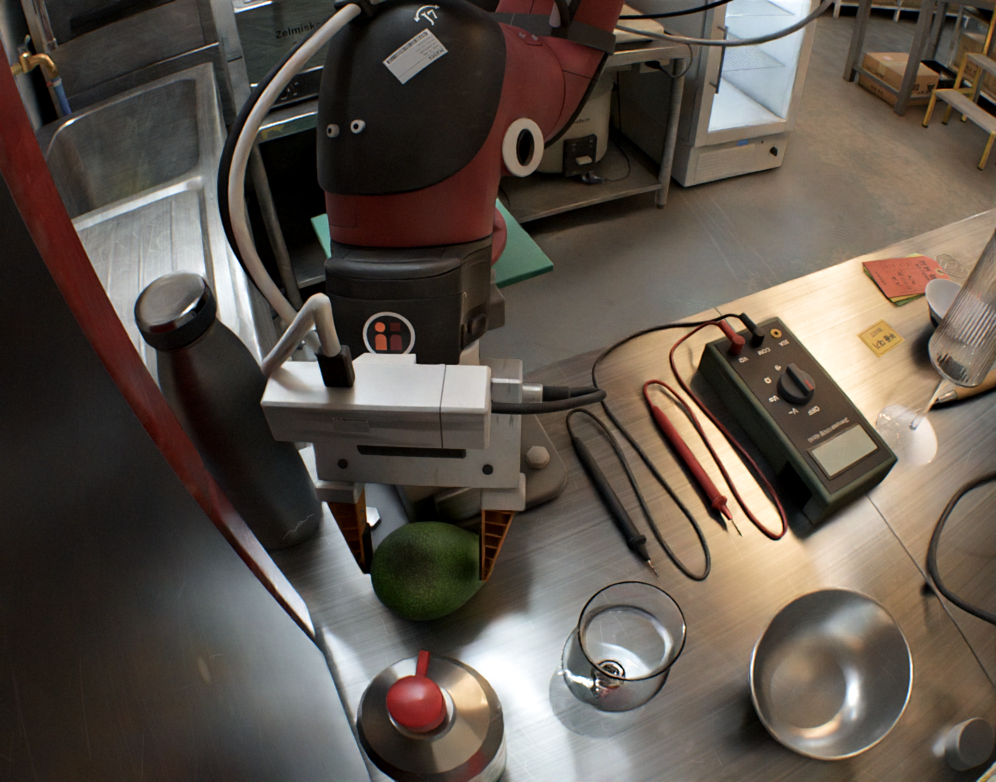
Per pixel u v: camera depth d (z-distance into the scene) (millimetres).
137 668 125
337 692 404
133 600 141
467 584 405
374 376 262
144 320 308
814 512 471
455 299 291
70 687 91
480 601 450
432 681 231
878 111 2805
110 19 1042
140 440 197
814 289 654
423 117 272
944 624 407
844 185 2311
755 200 2216
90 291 185
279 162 2119
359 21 269
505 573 464
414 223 294
